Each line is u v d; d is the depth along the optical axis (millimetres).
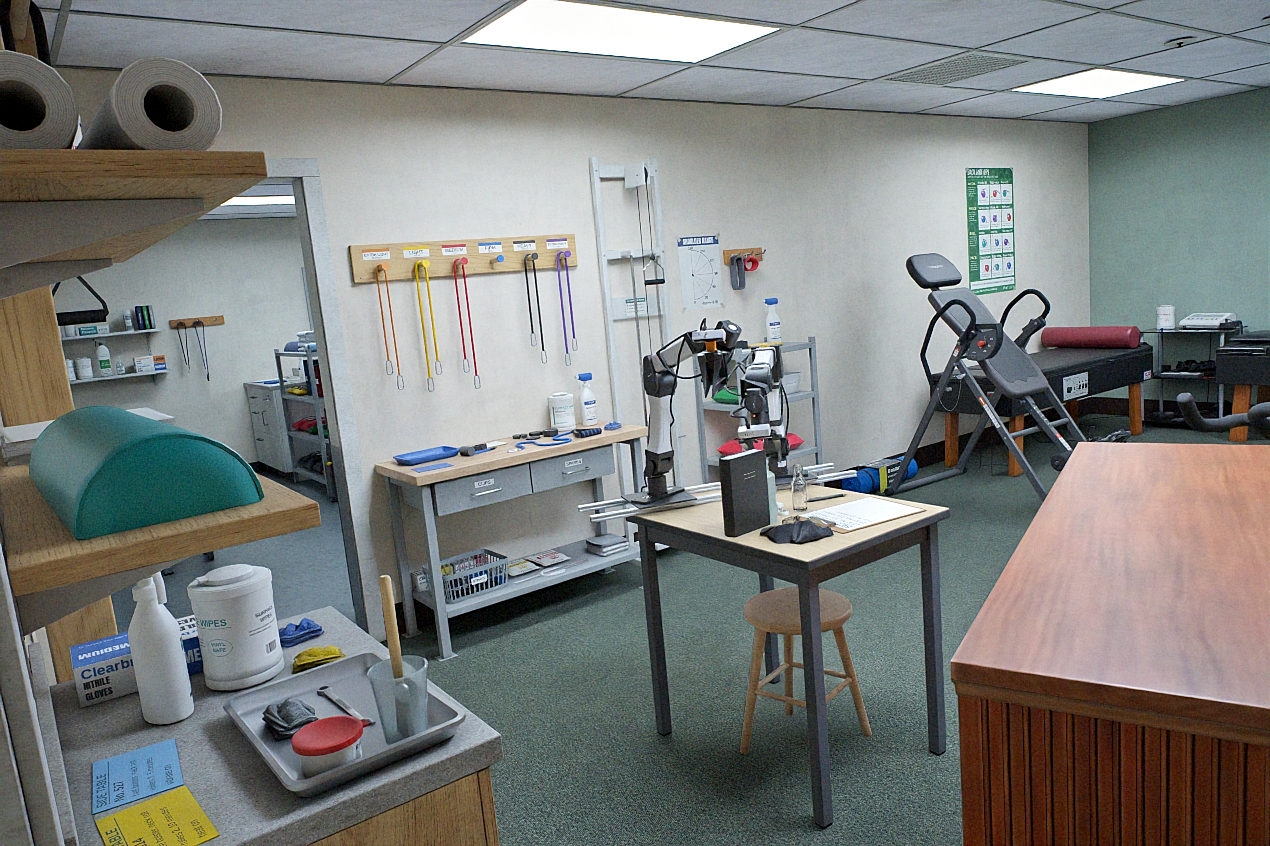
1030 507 5064
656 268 4587
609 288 4517
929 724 2652
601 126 4470
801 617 2284
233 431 8473
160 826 1046
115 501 730
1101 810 1105
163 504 751
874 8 3358
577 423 4507
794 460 5480
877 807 2427
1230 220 6547
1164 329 6795
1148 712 1027
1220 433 6438
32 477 1050
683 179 4805
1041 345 7073
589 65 3816
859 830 2337
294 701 1270
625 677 3373
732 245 5049
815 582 2258
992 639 1191
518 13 3018
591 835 2423
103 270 7748
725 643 3597
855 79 4611
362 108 3756
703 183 4890
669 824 2439
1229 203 6534
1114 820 1099
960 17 3604
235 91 3460
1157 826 1073
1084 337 6665
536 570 4124
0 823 505
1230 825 1029
